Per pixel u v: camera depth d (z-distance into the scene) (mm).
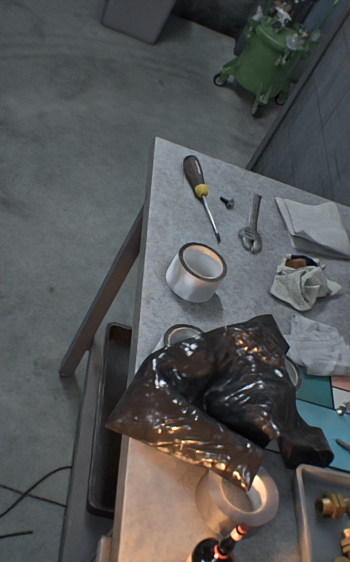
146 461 1296
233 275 1677
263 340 1450
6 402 2284
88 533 1923
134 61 3741
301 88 3055
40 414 2302
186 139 3492
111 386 2229
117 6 3762
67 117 3261
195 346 1396
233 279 1669
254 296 1660
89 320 2241
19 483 2138
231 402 1371
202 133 3572
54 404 2342
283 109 3157
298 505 1331
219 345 1435
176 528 1238
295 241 1833
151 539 1209
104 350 2221
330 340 1631
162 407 1299
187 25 4174
